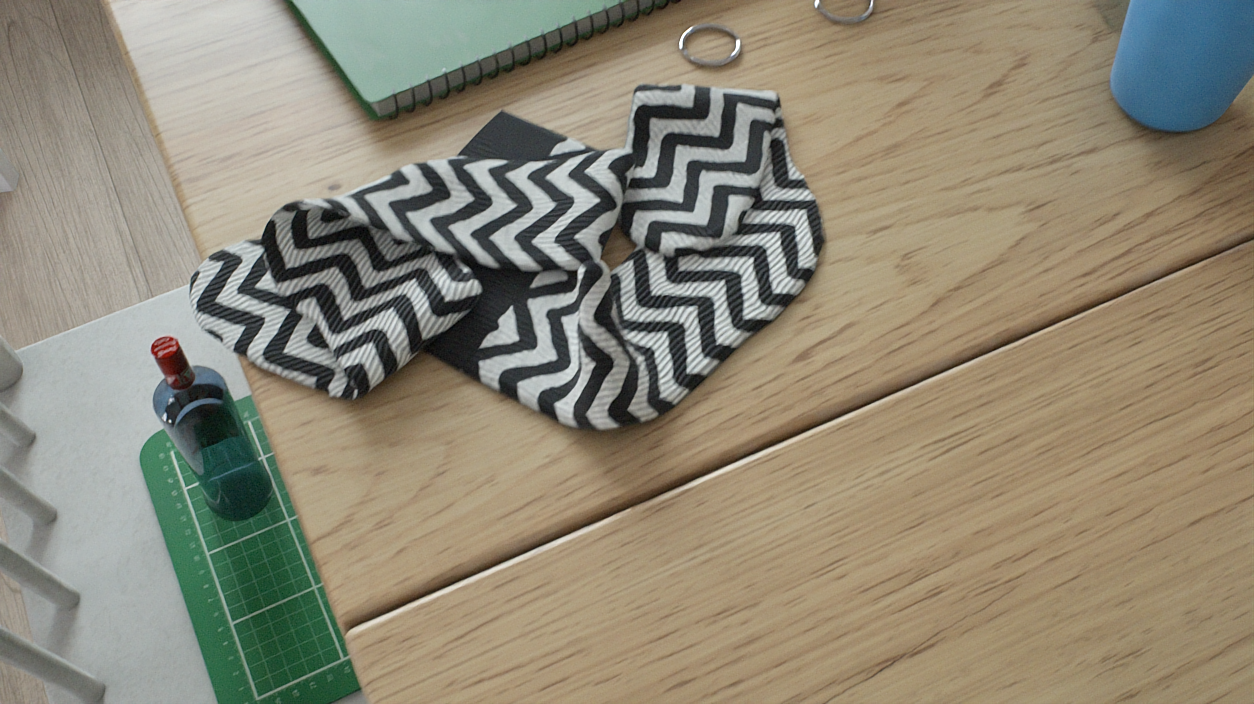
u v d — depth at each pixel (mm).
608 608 414
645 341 473
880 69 568
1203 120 534
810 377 468
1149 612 413
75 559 750
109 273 1466
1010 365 472
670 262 497
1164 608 414
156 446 792
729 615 413
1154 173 530
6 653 623
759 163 522
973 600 416
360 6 575
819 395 464
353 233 503
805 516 434
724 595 417
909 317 485
